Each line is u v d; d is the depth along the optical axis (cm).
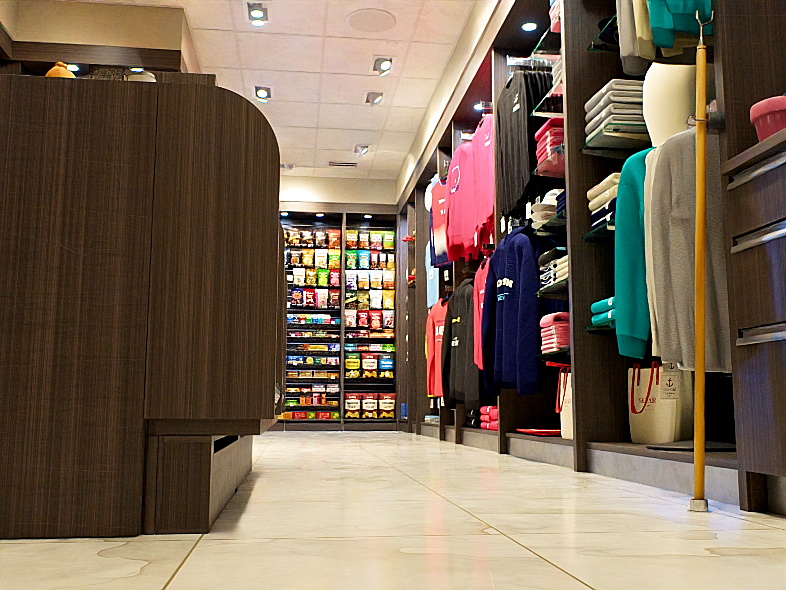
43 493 157.7
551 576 122.7
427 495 235.1
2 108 167.1
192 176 170.2
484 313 435.6
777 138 185.3
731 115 213.9
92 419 160.8
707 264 222.1
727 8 218.2
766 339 190.7
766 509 199.9
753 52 217.3
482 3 487.0
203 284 167.3
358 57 588.4
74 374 161.6
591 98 329.6
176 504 163.4
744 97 215.1
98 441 160.4
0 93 167.5
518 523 178.7
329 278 912.5
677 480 244.8
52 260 164.1
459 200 545.4
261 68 607.4
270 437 680.6
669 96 274.1
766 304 191.8
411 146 786.0
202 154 171.1
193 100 172.5
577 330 328.3
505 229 459.4
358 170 868.8
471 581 119.1
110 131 169.3
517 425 444.4
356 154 813.6
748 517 189.1
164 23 512.1
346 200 892.6
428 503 215.6
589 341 328.3
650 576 122.9
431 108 669.9
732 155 212.3
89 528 157.9
